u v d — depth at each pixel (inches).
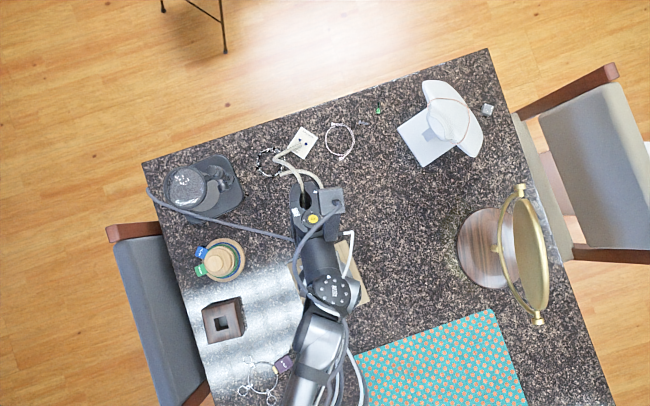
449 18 77.31
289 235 46.43
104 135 76.68
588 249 54.07
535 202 46.49
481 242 45.45
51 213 76.17
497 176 46.61
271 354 45.95
